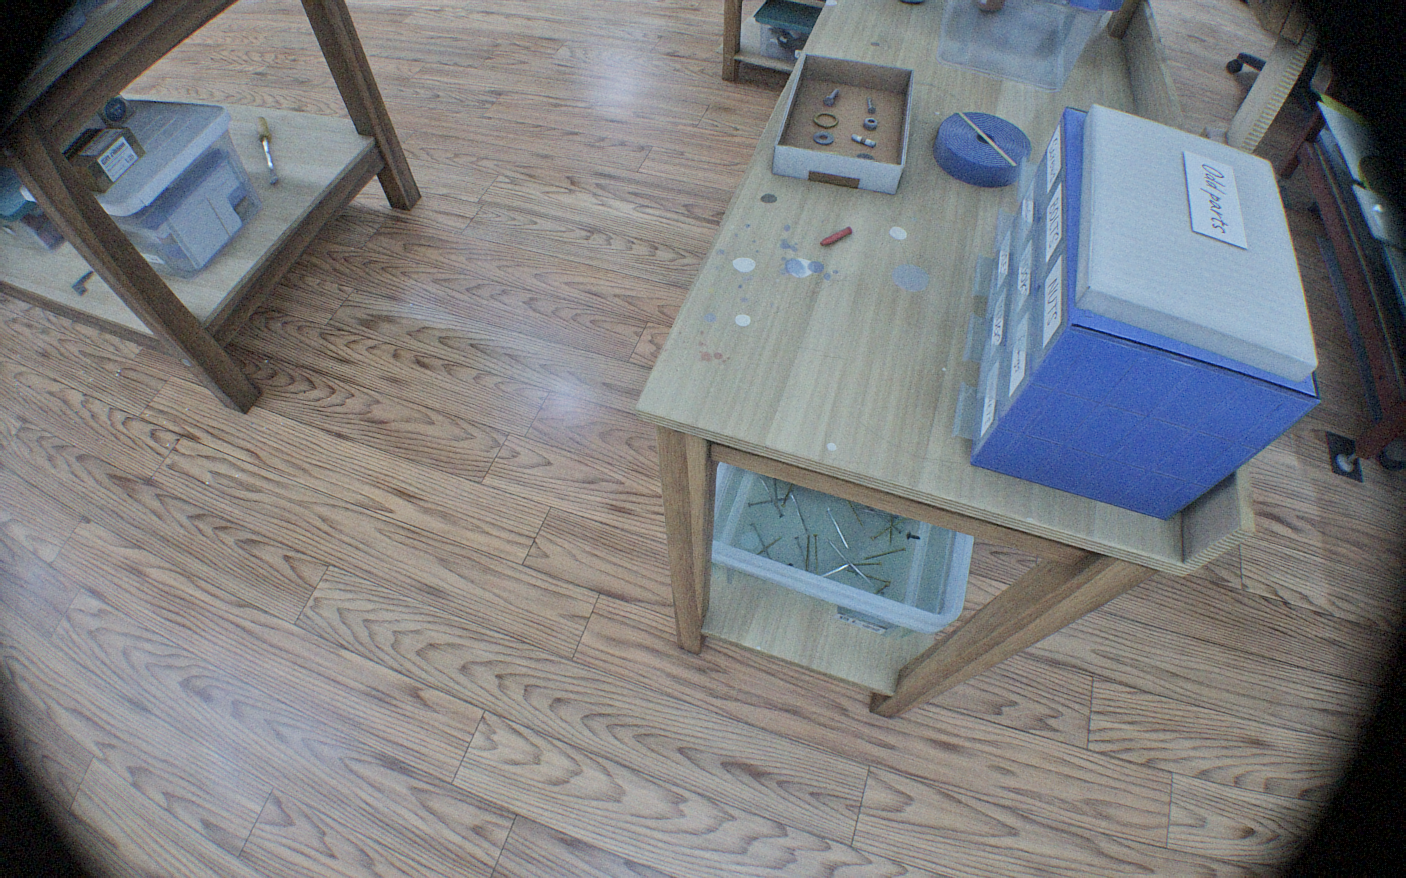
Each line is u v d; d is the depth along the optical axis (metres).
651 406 0.482
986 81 0.715
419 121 2.051
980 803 1.016
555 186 1.850
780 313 0.528
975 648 0.684
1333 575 1.190
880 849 0.986
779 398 0.484
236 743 1.072
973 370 0.495
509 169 1.898
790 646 0.998
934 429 0.468
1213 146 0.386
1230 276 0.322
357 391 1.477
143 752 1.054
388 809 1.023
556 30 2.350
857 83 0.697
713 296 0.539
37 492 1.343
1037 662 1.135
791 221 0.586
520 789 1.043
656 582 1.230
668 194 1.823
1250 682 1.091
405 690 1.128
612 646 1.168
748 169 0.627
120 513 1.315
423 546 1.274
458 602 1.214
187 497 1.336
